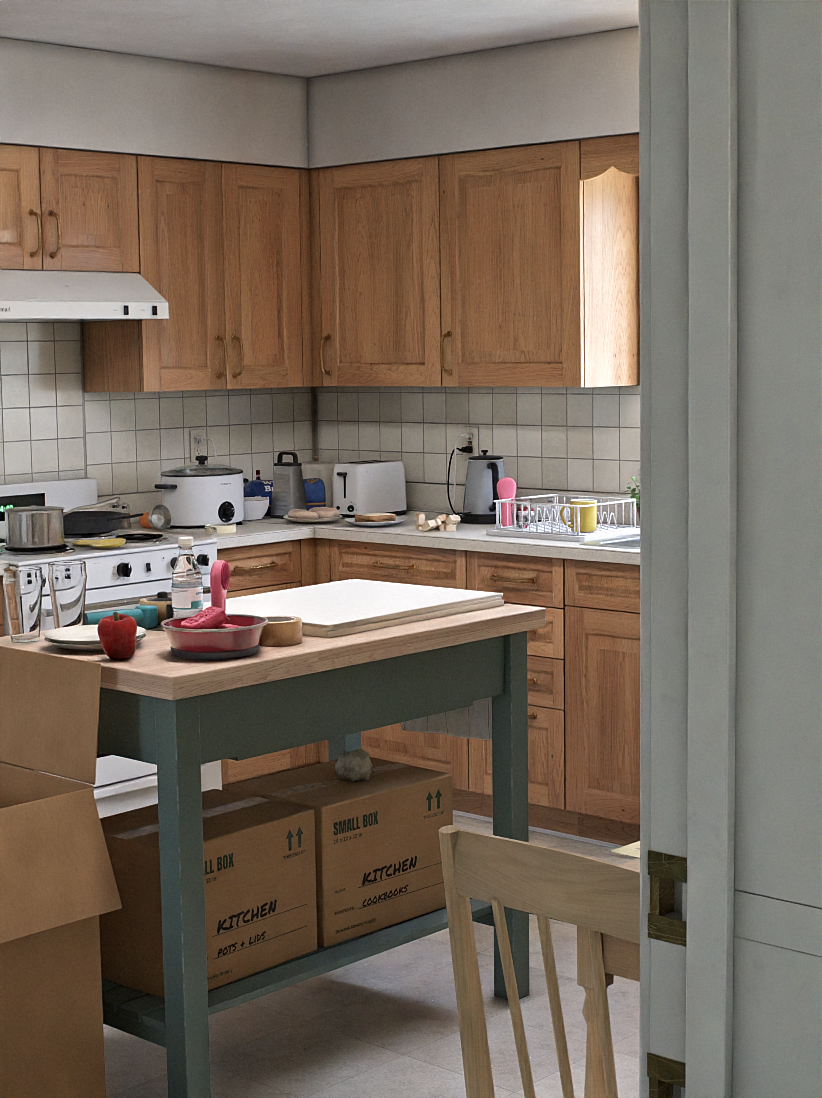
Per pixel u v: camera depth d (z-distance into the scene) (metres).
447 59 5.842
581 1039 3.928
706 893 1.239
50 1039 3.340
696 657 1.228
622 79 5.391
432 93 5.898
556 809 5.575
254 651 3.520
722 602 1.209
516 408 6.218
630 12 5.117
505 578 5.488
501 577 5.558
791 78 1.151
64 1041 3.365
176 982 3.423
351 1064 3.810
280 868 3.780
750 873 1.227
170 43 5.522
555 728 5.466
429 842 4.114
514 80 5.665
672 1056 1.285
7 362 5.844
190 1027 3.428
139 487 6.280
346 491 6.271
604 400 5.962
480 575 5.623
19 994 3.282
